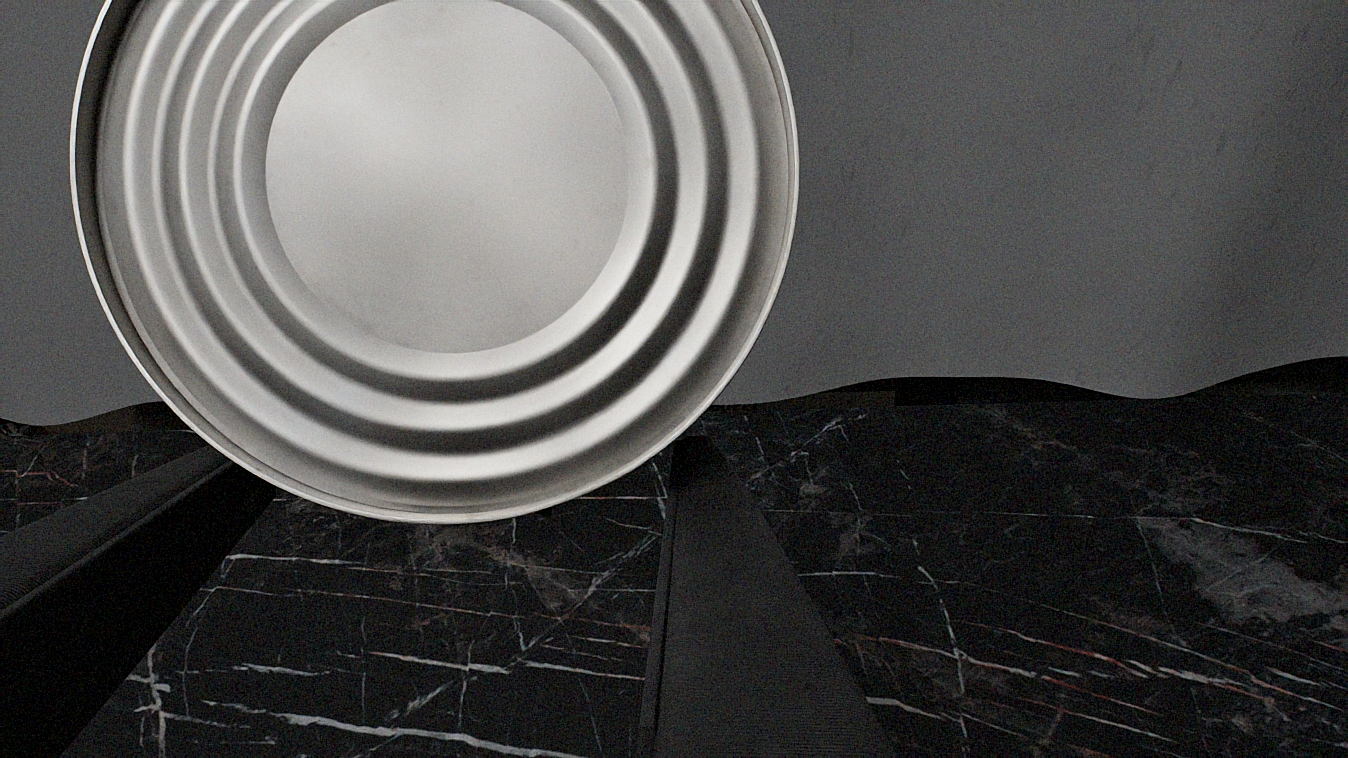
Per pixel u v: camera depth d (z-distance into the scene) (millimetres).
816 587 559
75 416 680
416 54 116
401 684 535
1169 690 509
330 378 115
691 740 70
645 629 547
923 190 565
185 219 115
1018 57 509
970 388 855
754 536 105
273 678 542
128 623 110
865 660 528
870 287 609
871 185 559
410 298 116
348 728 520
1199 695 507
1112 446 615
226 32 115
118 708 537
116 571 108
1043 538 573
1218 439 615
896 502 596
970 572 560
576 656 539
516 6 116
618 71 116
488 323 116
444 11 116
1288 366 886
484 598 567
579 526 597
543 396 115
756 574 96
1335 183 554
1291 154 528
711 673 79
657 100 116
